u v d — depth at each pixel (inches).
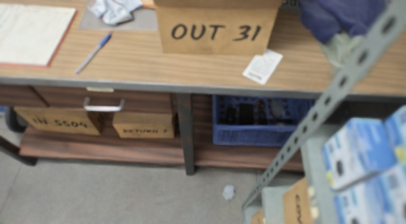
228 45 24.38
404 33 27.49
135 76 24.05
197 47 24.69
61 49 25.80
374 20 27.42
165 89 24.38
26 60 24.47
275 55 25.63
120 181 50.09
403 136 13.39
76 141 48.12
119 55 25.44
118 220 46.36
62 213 46.91
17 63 24.50
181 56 25.44
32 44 25.59
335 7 26.74
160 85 23.87
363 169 13.76
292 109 51.75
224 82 23.77
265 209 30.17
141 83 23.77
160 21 22.10
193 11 21.16
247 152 47.26
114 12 28.49
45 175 50.58
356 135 14.46
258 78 24.05
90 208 47.41
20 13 28.28
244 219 43.57
